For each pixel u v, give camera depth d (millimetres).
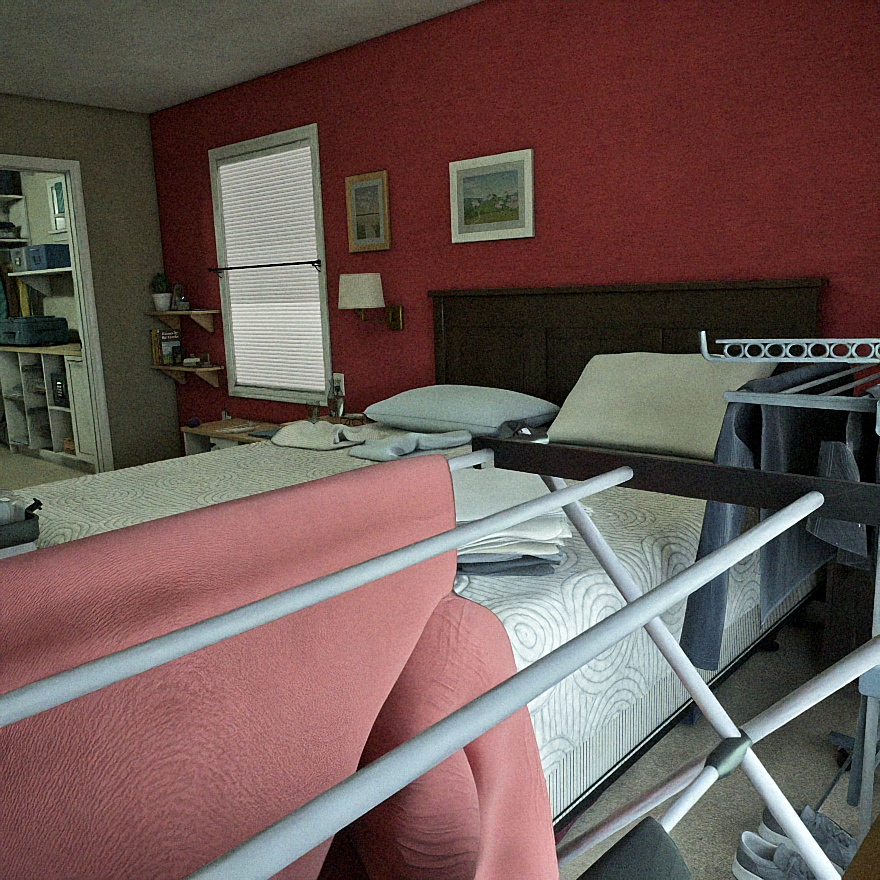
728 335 2890
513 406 3162
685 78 2919
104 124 5136
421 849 466
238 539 408
